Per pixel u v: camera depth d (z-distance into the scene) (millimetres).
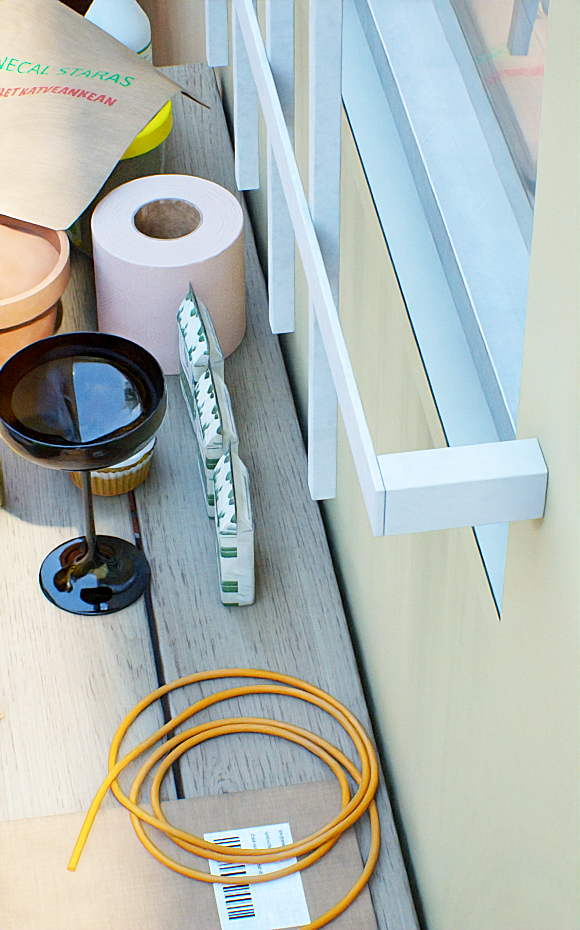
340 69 997
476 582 1117
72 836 1415
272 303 1245
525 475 937
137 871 1396
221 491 1525
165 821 1417
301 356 1678
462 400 1177
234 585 1541
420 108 1307
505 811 1106
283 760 1463
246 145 1327
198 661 1521
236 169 1345
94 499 1627
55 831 1418
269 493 1630
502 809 1113
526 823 1059
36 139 1730
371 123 1344
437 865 1325
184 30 2303
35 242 1694
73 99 1752
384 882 1395
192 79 1984
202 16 2111
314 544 1596
